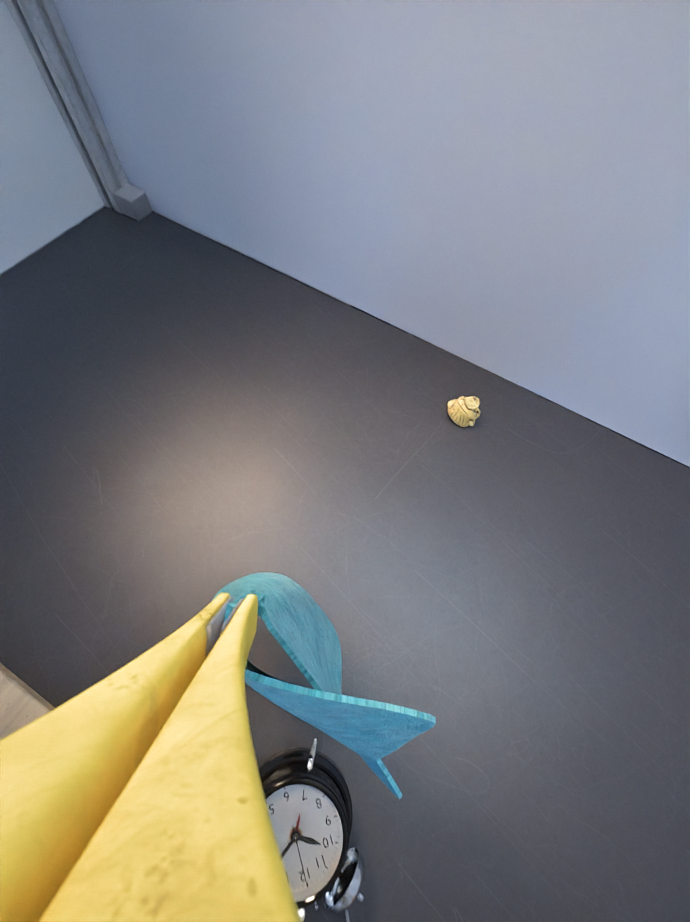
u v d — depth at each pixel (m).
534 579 0.470
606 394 0.529
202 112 0.519
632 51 0.294
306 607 0.207
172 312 0.621
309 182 0.516
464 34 0.334
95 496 0.485
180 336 0.601
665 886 0.356
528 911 0.344
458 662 0.426
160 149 0.605
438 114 0.387
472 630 0.441
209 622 0.100
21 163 0.591
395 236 0.512
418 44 0.355
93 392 0.550
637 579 0.477
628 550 0.492
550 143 0.360
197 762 0.052
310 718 0.135
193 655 0.088
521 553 0.483
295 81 0.431
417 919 0.338
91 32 0.514
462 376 0.597
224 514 0.484
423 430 0.552
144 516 0.477
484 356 0.587
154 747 0.055
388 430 0.549
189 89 0.503
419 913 0.340
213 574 0.452
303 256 0.621
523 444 0.551
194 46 0.459
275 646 0.424
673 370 0.459
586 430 0.567
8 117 0.554
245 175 0.560
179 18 0.444
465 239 0.467
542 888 0.351
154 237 0.695
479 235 0.455
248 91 0.466
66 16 0.515
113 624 0.424
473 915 0.341
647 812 0.379
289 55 0.415
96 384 0.556
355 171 0.473
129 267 0.659
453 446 0.543
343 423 0.550
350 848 0.347
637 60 0.297
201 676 0.073
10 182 0.590
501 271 0.475
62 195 0.658
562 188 0.381
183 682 0.083
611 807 0.379
